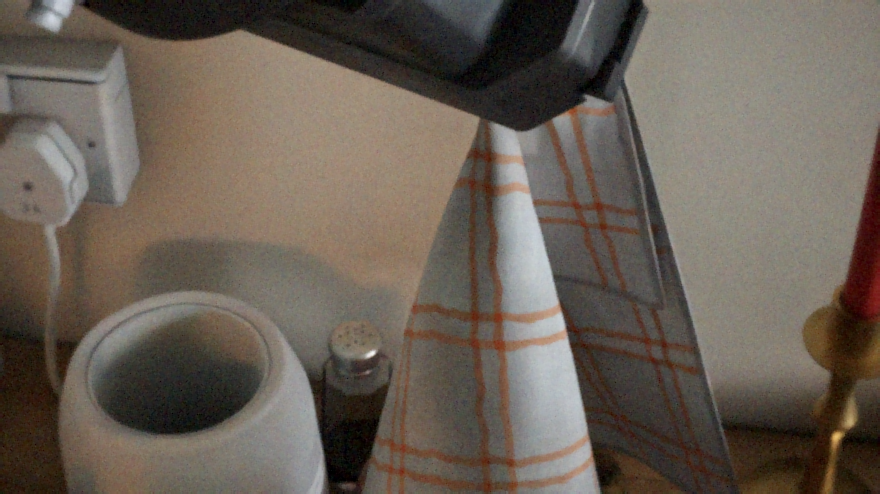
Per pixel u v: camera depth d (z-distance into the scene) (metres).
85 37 0.767
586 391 0.520
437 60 0.294
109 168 0.775
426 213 0.803
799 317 0.805
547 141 0.424
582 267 0.462
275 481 0.702
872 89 0.707
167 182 0.820
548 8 0.298
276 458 0.699
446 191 0.791
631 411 0.503
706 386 0.455
